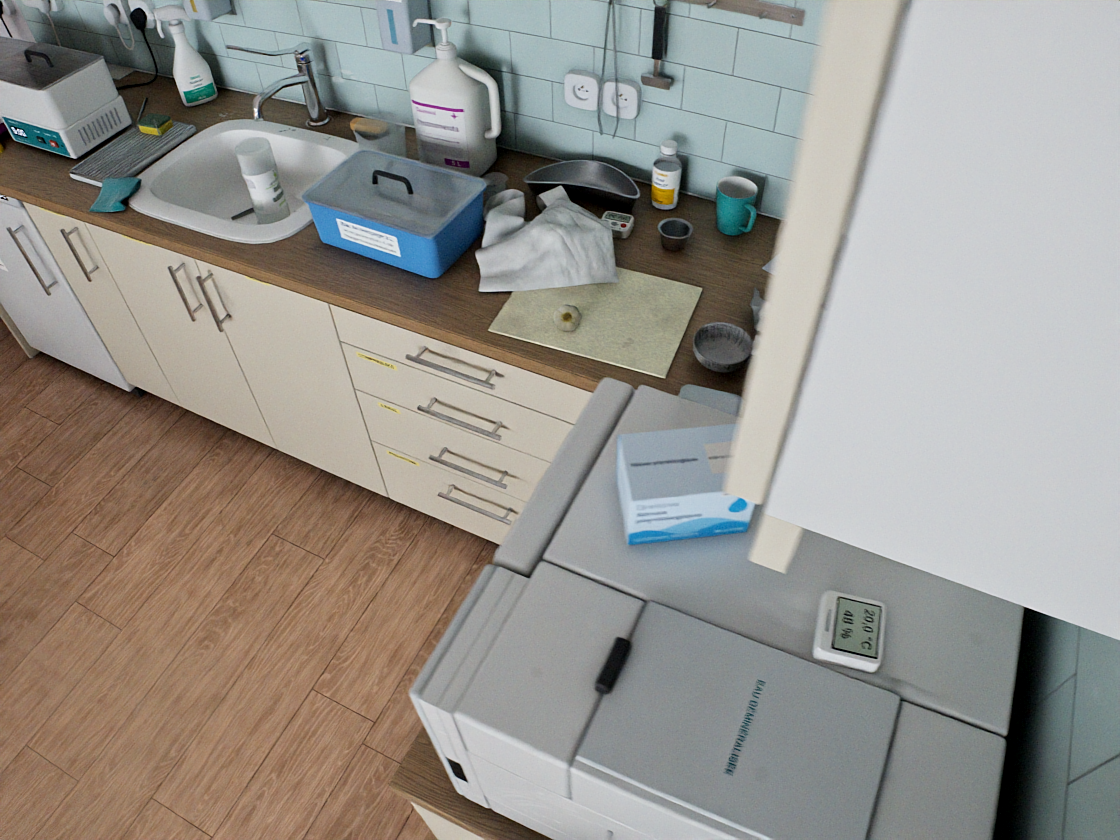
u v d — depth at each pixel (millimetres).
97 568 2124
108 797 1721
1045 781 597
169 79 2170
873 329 250
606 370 1395
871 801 596
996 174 196
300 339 1785
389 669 1959
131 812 1702
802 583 733
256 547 2184
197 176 1924
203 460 2383
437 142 1730
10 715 1839
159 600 2066
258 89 2074
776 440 309
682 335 1447
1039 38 169
